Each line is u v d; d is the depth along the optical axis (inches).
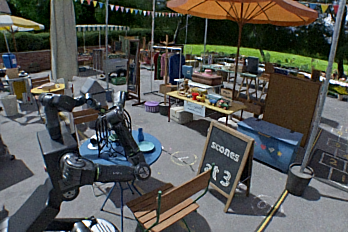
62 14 73.12
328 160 111.51
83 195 76.13
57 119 33.91
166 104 166.65
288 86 123.35
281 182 92.33
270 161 102.67
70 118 94.60
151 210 51.35
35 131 123.30
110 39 495.39
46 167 31.45
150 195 56.61
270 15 145.14
